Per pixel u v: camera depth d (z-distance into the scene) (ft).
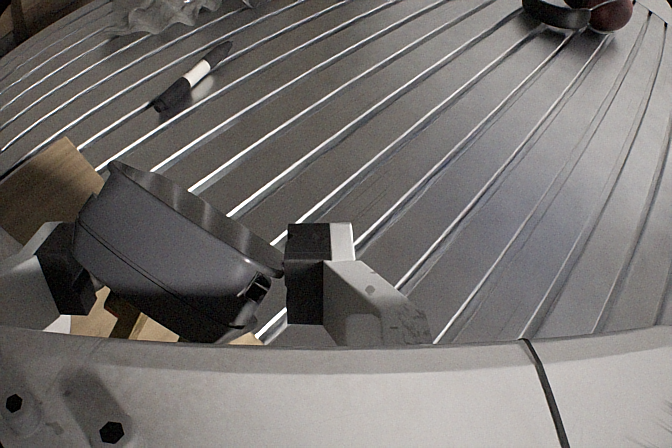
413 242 1.071
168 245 0.255
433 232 1.091
